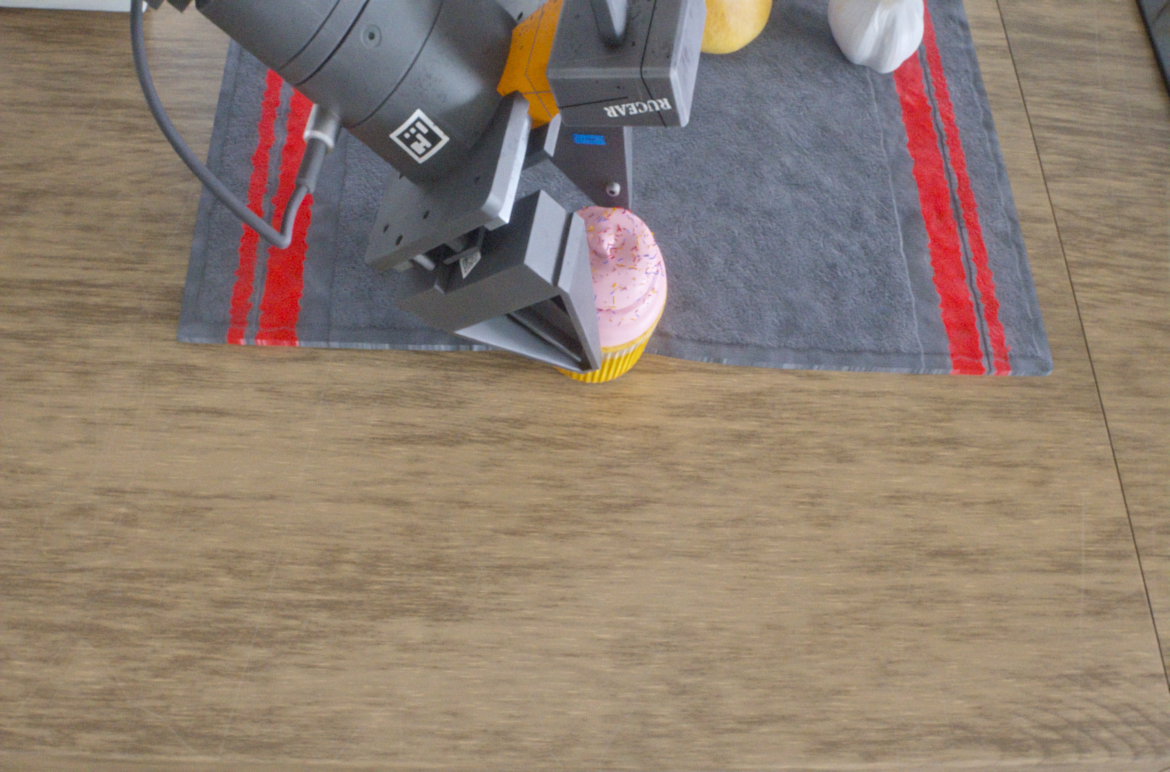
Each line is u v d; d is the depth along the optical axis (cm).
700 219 50.2
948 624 43.0
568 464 44.5
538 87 32.7
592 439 45.1
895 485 45.5
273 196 48.5
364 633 40.6
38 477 41.9
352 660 40.1
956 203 52.2
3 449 42.3
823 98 54.4
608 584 42.4
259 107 50.7
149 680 39.0
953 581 43.8
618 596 42.2
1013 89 56.7
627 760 39.4
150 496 42.1
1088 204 53.7
